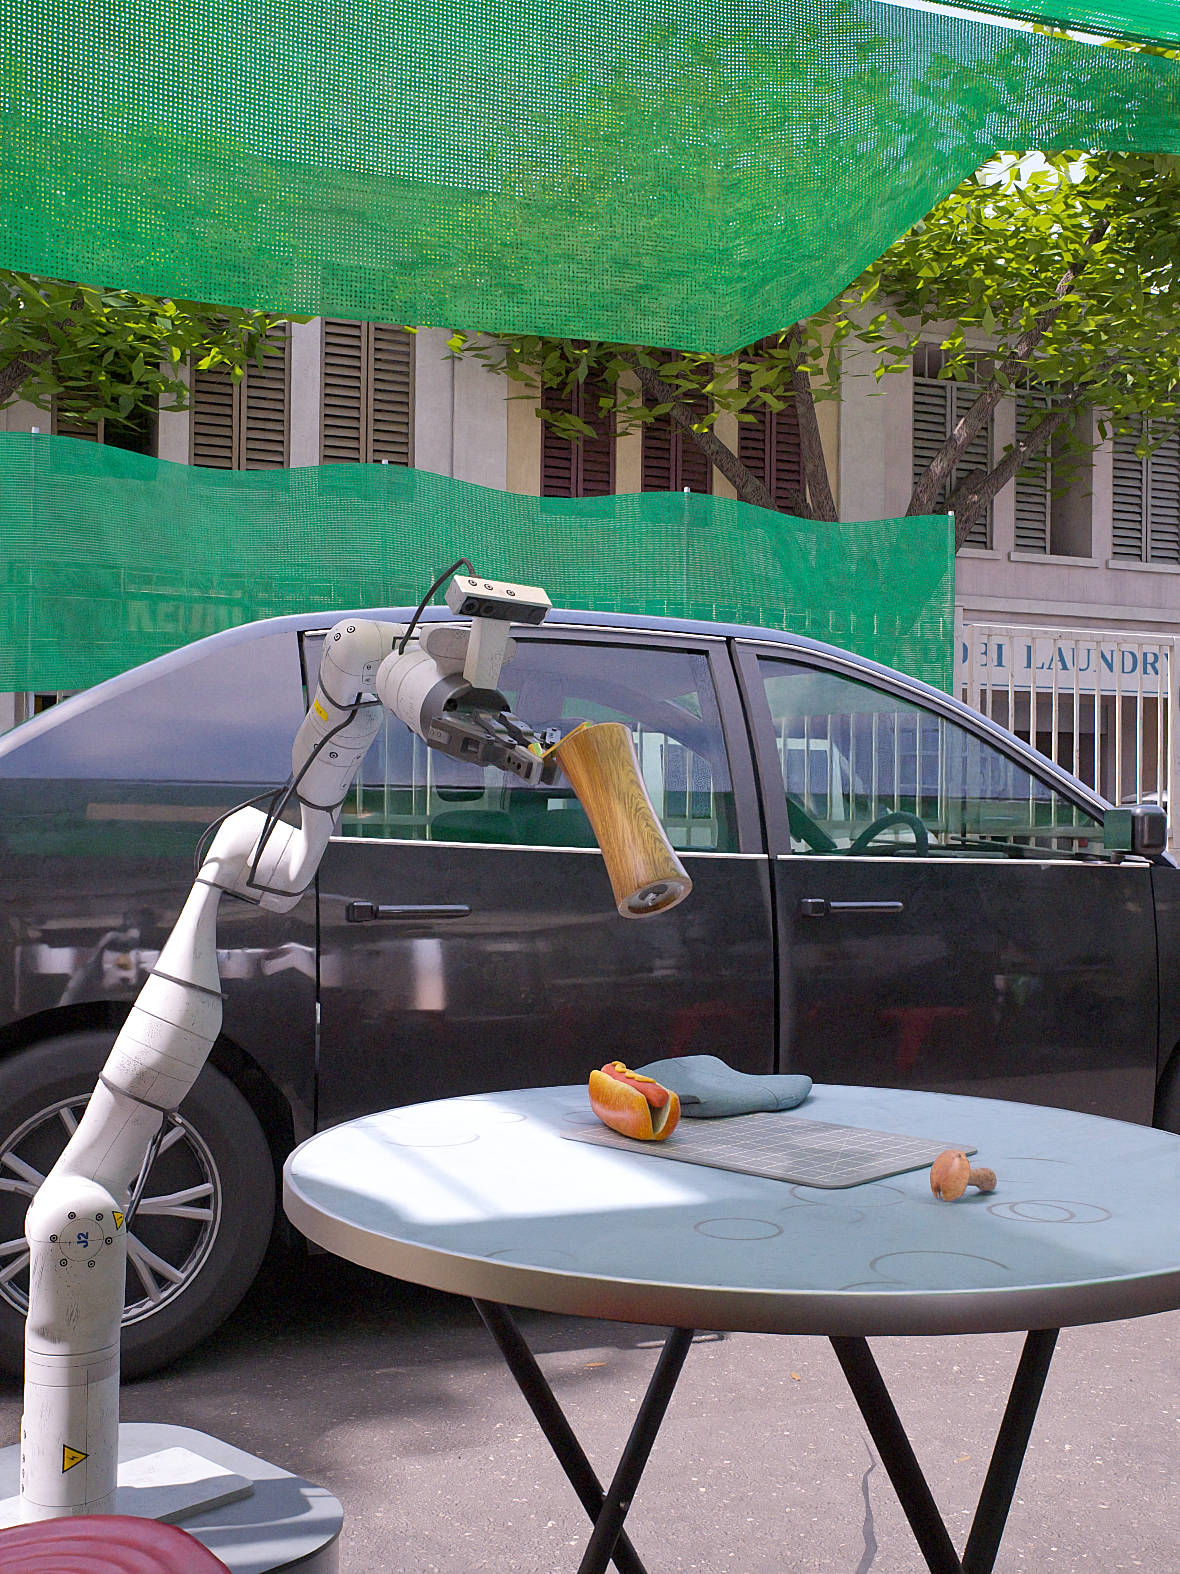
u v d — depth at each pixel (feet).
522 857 10.677
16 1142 9.546
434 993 10.342
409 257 6.009
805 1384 9.902
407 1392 9.685
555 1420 4.787
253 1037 9.965
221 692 10.389
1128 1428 9.244
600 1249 3.521
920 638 22.293
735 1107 5.066
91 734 10.005
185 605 18.784
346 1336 10.718
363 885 10.257
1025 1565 7.518
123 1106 5.618
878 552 22.083
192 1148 9.938
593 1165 4.381
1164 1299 3.395
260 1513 5.622
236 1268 9.942
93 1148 5.663
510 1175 4.246
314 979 10.112
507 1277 3.387
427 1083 10.317
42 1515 5.402
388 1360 10.252
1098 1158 4.558
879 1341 10.743
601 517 20.632
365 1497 8.177
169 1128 10.028
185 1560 4.182
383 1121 4.986
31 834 9.692
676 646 11.796
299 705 10.528
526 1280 3.366
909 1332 3.212
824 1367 10.216
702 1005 11.019
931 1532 3.825
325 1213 3.817
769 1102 5.179
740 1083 5.249
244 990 9.959
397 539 19.681
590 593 20.556
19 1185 9.525
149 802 9.980
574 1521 7.923
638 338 6.232
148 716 10.163
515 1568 7.421
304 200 5.891
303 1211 3.939
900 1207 3.942
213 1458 6.099
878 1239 3.635
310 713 5.379
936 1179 4.031
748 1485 8.377
